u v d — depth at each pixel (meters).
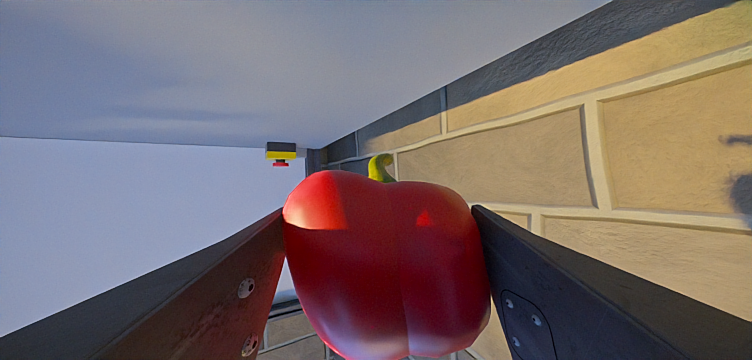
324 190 0.075
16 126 0.411
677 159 0.193
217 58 0.209
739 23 0.168
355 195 0.074
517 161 0.308
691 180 0.187
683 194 0.191
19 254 0.488
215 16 0.157
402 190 0.080
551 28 0.178
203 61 0.213
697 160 0.185
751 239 0.166
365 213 0.071
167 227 0.599
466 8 0.155
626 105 0.219
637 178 0.213
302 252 0.069
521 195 0.304
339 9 0.154
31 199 0.499
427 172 0.462
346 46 0.195
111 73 0.231
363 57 0.213
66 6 0.146
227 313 0.056
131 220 0.569
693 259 0.187
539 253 0.056
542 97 0.280
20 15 0.152
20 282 0.487
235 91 0.282
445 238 0.069
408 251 0.069
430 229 0.069
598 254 0.238
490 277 0.078
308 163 0.733
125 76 0.238
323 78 0.253
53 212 0.512
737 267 0.171
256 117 0.391
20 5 0.144
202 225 0.633
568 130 0.258
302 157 0.735
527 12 0.160
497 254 0.073
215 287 0.052
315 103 0.330
